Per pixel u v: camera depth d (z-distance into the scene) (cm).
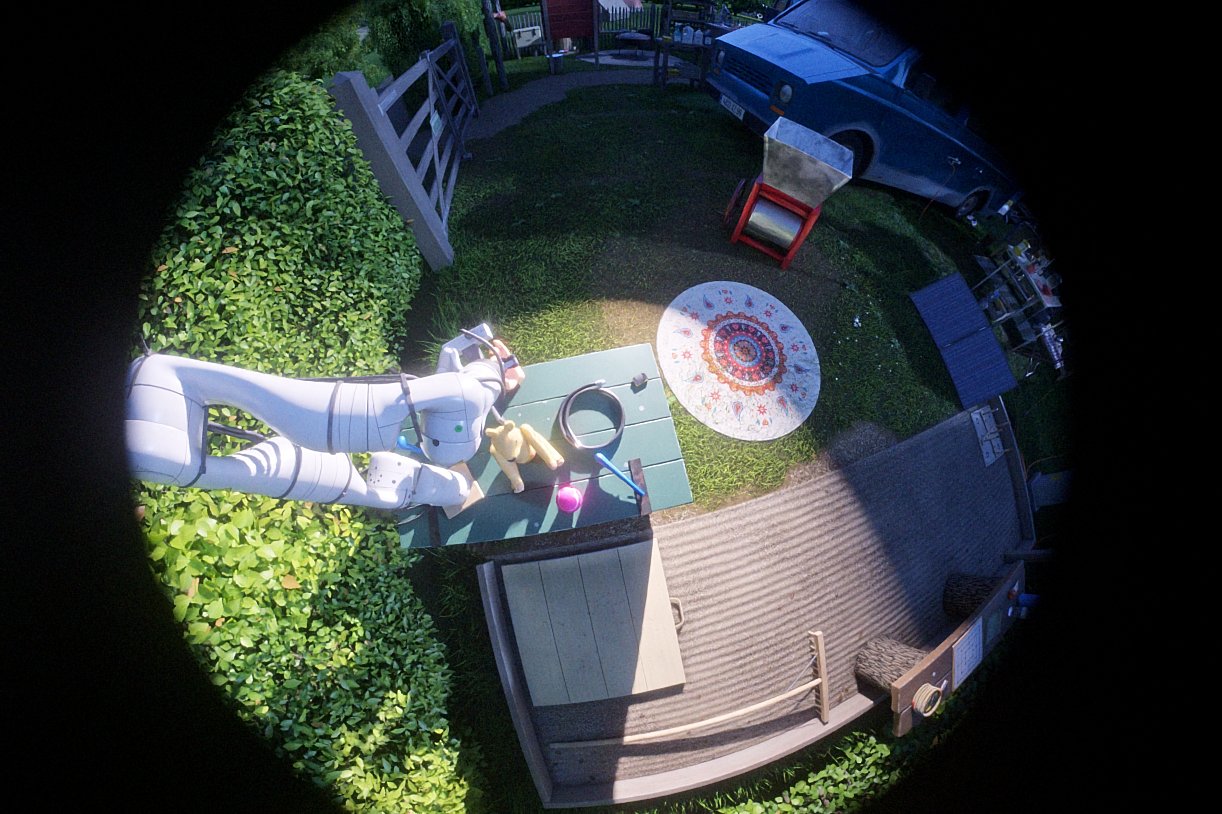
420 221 139.4
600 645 107.5
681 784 74.6
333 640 54.3
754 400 143.5
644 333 157.5
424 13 140.9
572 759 88.8
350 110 69.9
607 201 194.6
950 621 93.1
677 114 259.6
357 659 59.5
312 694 39.4
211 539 30.5
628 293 166.3
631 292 166.5
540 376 89.1
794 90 135.6
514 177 212.7
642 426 83.6
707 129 245.1
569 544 125.1
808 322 159.6
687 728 89.7
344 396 22.1
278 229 59.2
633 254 176.6
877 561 113.4
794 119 152.5
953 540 110.4
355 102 67.8
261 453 21.2
